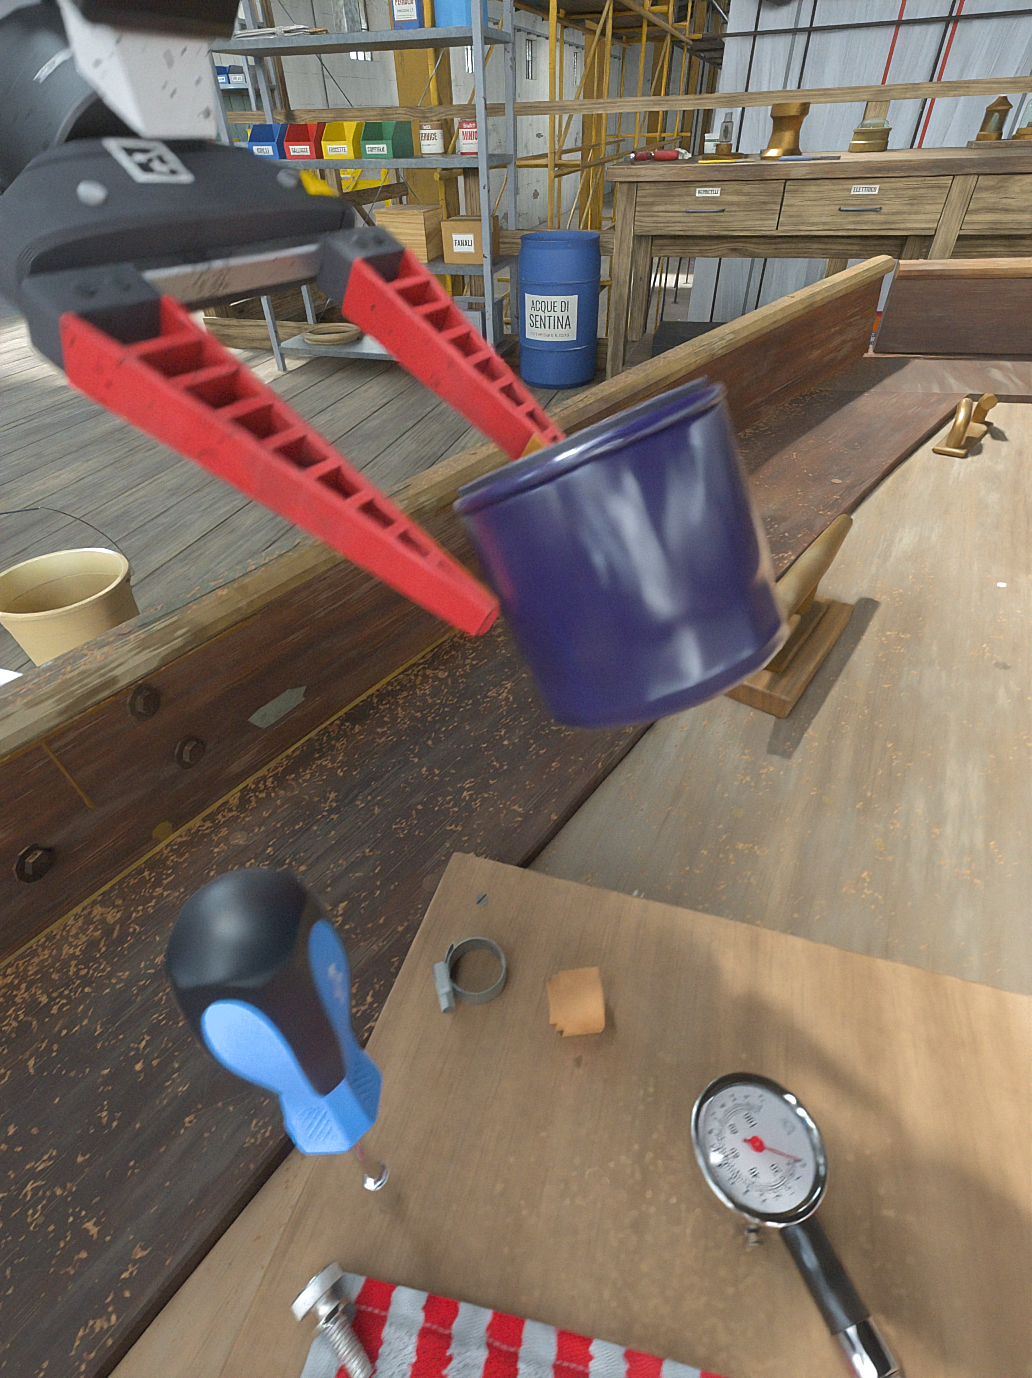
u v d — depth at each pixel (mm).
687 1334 258
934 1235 280
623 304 2753
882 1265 273
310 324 3813
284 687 515
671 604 146
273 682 506
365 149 2945
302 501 161
